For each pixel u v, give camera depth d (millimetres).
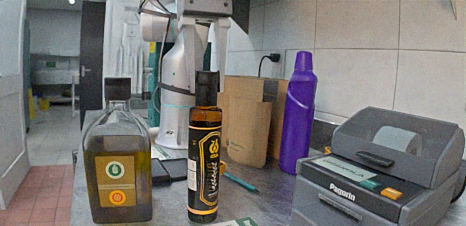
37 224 1466
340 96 740
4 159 1660
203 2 347
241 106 645
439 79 477
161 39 735
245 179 562
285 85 664
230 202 457
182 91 729
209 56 945
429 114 502
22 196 1765
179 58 716
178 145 740
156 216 391
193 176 372
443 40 460
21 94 2142
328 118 784
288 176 587
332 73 764
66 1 5214
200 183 370
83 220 348
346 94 720
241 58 1233
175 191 484
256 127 614
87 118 1042
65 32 6179
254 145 622
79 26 6336
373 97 640
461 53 425
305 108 558
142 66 2757
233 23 1291
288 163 595
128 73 2673
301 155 576
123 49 2605
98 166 330
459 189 410
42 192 1905
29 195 1808
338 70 743
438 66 477
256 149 622
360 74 674
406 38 544
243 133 637
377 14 610
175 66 719
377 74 626
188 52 354
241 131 641
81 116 3519
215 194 384
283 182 553
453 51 441
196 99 367
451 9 432
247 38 1181
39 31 5819
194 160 368
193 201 378
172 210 415
